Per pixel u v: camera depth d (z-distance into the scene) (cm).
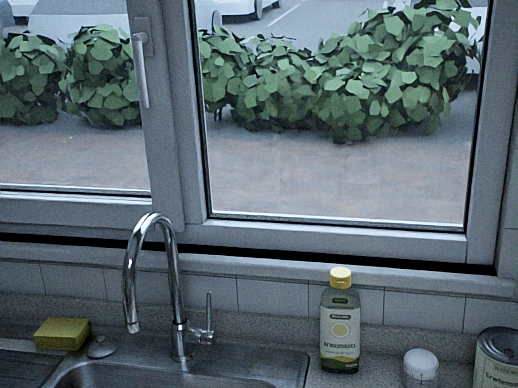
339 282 104.3
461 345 112.6
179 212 118.2
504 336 103.3
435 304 112.2
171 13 104.5
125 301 91.4
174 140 112.7
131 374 117.7
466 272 108.9
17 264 130.6
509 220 102.5
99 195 124.8
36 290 132.4
